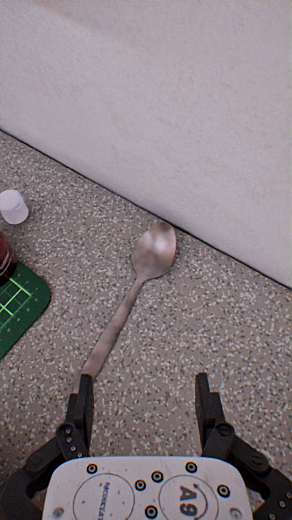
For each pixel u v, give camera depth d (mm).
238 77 280
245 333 428
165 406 403
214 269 462
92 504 222
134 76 339
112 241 488
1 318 453
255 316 435
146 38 302
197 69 295
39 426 405
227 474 235
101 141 448
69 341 439
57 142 511
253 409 396
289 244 389
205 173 382
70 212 510
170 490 226
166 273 464
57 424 404
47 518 220
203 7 257
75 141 482
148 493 225
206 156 362
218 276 458
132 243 484
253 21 245
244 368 413
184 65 300
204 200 417
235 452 261
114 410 406
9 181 539
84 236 494
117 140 427
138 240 471
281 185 335
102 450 391
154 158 412
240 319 435
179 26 277
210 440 262
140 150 416
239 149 332
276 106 280
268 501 238
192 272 462
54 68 397
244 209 389
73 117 444
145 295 455
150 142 396
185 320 439
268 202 360
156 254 472
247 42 257
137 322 442
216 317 438
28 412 411
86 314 451
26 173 542
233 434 265
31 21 365
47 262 482
